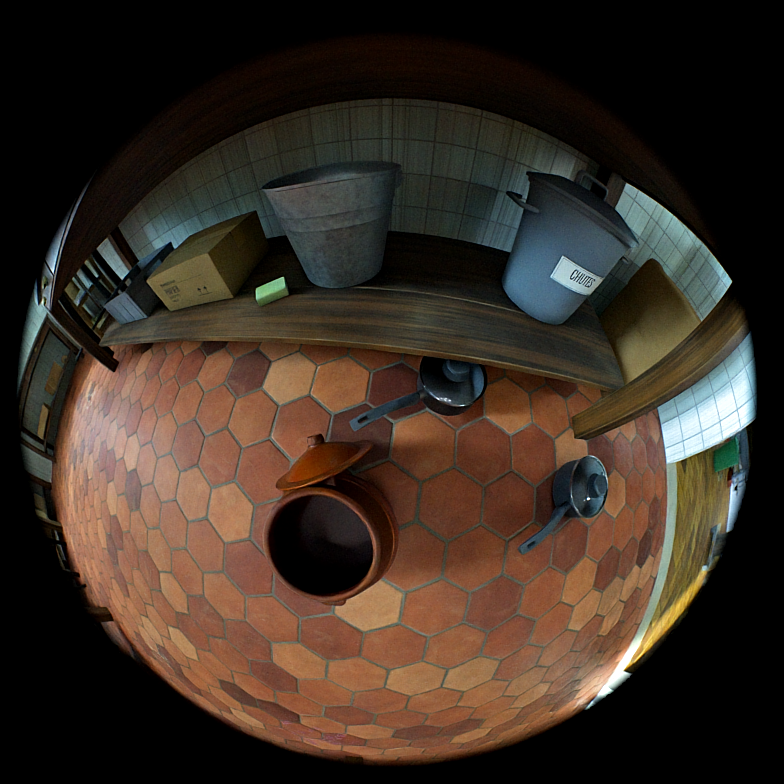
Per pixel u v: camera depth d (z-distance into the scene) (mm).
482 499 467
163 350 666
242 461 495
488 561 400
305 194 235
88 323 526
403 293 458
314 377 599
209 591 325
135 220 356
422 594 373
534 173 204
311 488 296
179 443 503
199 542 388
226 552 389
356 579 352
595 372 384
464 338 406
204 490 454
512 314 442
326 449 378
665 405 495
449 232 659
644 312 357
